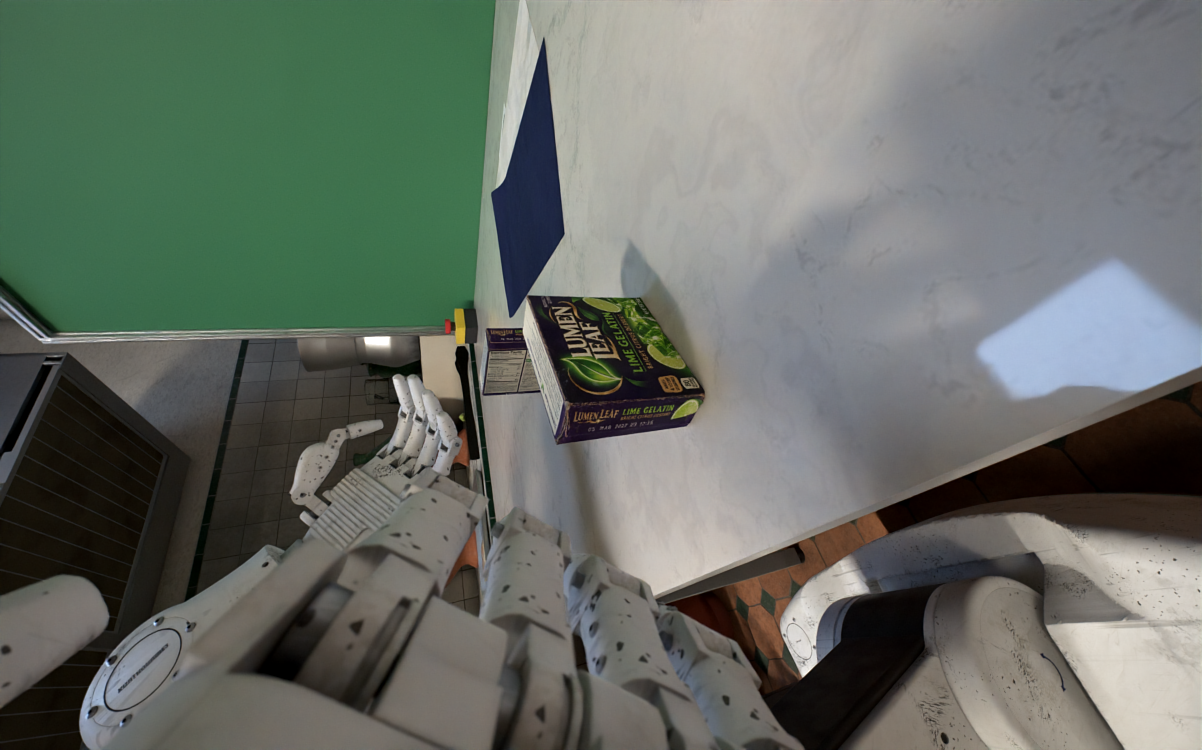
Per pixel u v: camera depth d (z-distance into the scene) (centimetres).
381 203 88.9
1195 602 30.6
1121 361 8.4
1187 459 53.9
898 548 55.8
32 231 76.8
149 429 135.5
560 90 39.5
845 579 62.6
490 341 41.2
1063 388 9.2
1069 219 9.0
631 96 26.7
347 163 80.8
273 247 91.0
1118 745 35.5
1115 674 34.4
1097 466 61.3
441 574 5.8
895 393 12.5
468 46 70.5
